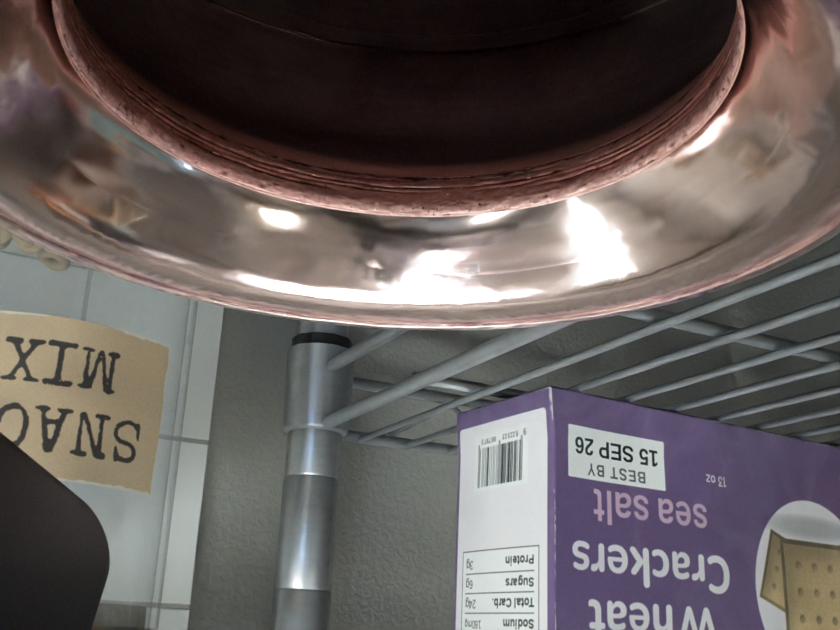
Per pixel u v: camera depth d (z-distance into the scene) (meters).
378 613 0.486
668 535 0.364
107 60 0.127
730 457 0.394
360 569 0.488
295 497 0.434
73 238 0.138
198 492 0.450
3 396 0.295
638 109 0.157
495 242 0.154
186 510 0.445
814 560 0.405
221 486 0.466
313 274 0.157
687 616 0.359
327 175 0.156
